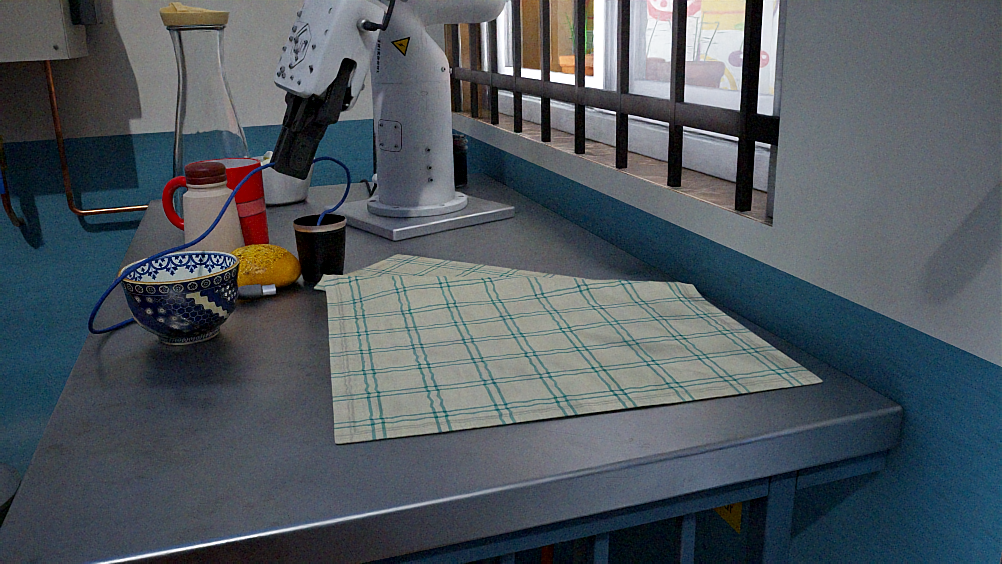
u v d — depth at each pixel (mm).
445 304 694
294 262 770
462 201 1008
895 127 486
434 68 950
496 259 841
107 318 694
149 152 1590
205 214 779
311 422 502
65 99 1519
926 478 493
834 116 536
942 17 443
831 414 494
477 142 1358
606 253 852
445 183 996
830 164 545
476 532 429
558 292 711
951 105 445
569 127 1161
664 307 676
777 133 601
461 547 440
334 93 710
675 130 744
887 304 509
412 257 850
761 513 509
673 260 768
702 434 475
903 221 489
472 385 545
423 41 938
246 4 1572
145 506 415
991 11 413
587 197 945
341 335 640
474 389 539
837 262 550
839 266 548
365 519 406
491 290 720
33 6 1292
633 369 562
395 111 954
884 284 510
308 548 401
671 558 840
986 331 440
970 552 465
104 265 1621
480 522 428
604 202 902
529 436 478
